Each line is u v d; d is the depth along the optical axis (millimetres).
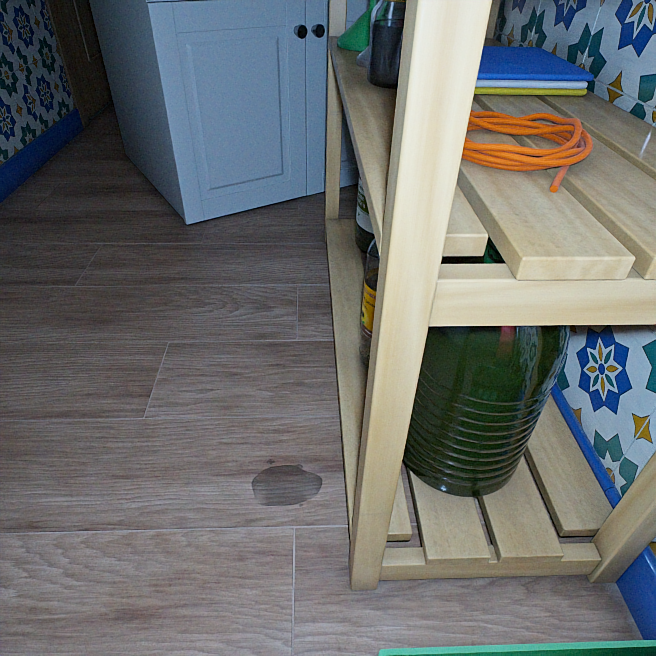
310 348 947
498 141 486
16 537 643
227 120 1237
